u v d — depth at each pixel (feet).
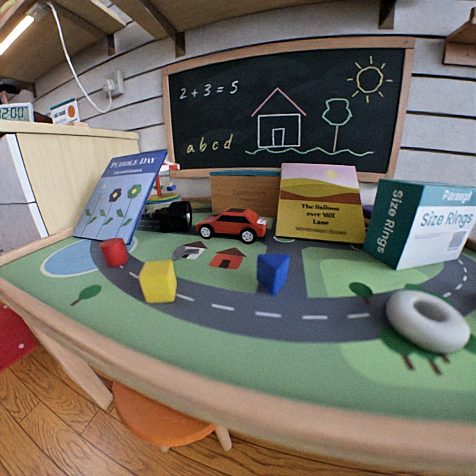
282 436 0.262
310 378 0.355
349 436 0.214
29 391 1.396
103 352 0.359
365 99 1.335
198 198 2.161
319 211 1.085
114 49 1.756
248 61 1.480
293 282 0.694
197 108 1.796
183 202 1.194
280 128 1.659
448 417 0.235
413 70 1.141
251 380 0.363
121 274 0.766
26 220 1.224
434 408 0.255
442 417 0.238
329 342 0.436
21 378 1.498
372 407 0.282
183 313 0.561
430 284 0.602
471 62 0.942
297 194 1.173
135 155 1.378
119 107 2.079
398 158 1.454
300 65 1.379
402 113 1.270
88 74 1.980
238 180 1.465
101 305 0.580
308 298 0.604
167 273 0.574
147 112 1.992
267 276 0.633
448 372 0.308
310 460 1.050
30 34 1.350
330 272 0.741
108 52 1.788
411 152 1.395
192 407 0.313
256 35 1.387
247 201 1.509
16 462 0.885
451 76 1.064
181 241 1.096
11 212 1.283
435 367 0.325
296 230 1.068
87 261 0.876
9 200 1.216
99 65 1.928
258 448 1.155
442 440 0.180
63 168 1.339
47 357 1.779
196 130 1.897
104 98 2.064
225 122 1.781
